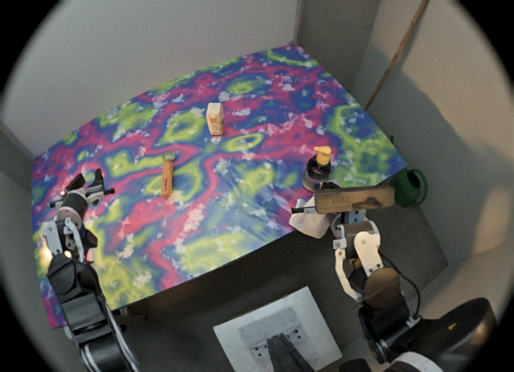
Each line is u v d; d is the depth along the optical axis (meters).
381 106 1.480
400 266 1.303
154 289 0.549
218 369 1.066
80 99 0.682
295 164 0.699
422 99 1.112
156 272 0.568
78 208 0.364
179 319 1.184
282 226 0.624
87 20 0.460
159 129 0.754
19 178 0.901
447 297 0.843
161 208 0.641
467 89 0.780
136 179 0.677
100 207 0.638
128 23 0.560
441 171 1.175
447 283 1.004
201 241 0.605
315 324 0.774
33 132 0.629
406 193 1.352
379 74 1.351
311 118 0.772
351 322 1.177
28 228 0.935
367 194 0.342
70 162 0.707
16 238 0.790
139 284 0.552
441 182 1.201
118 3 0.477
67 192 0.398
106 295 0.531
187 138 0.736
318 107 0.794
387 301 0.312
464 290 0.755
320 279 1.289
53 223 0.294
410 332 0.246
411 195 1.334
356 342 1.090
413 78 1.102
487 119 0.730
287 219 0.632
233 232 0.616
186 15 0.645
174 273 0.569
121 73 0.707
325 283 1.279
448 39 0.734
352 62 1.426
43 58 0.451
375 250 0.327
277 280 1.290
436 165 1.201
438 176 1.212
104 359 0.223
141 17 0.567
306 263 1.329
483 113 0.742
